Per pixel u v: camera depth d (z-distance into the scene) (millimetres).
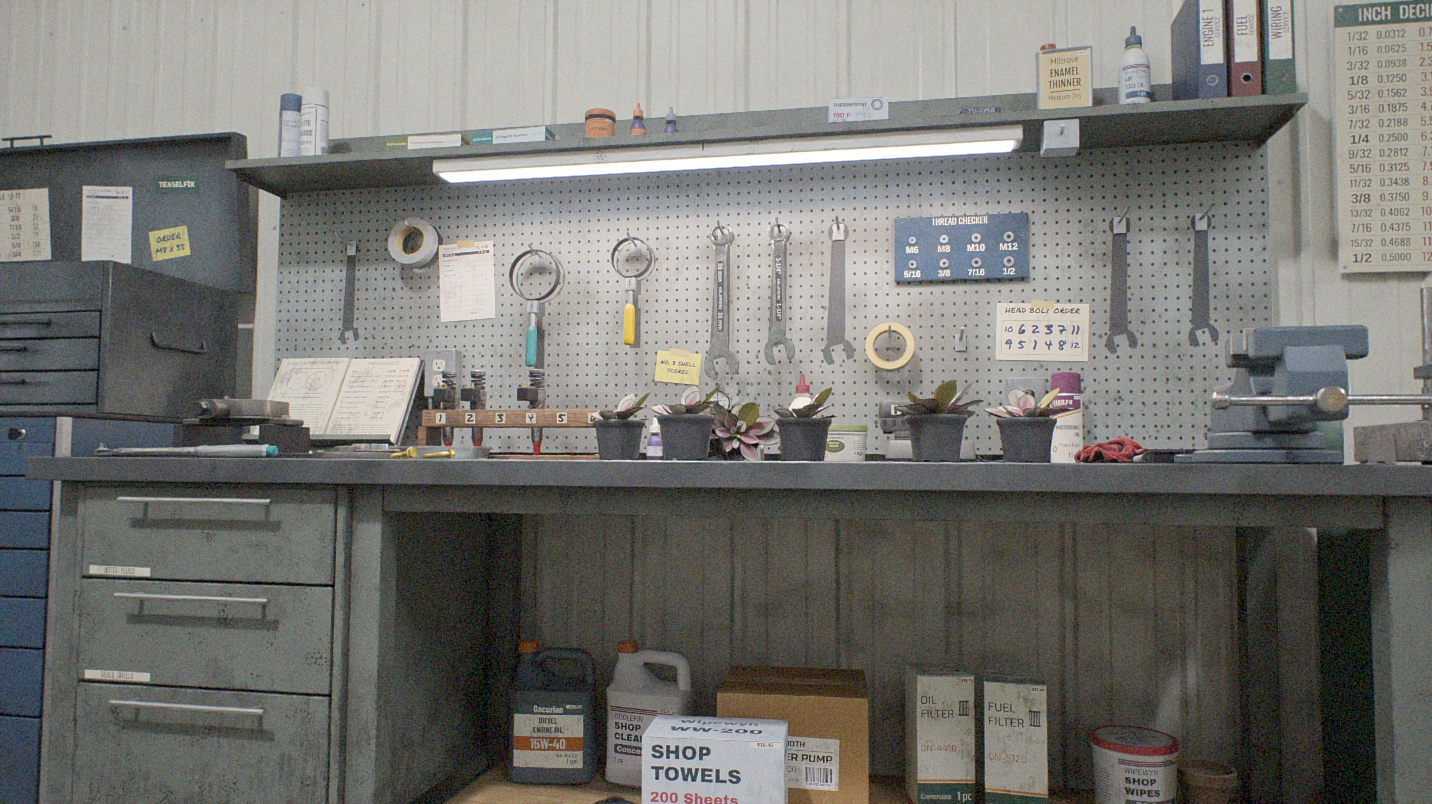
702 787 1732
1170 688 2124
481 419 2219
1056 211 2177
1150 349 2121
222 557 1759
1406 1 2090
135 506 1801
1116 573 2159
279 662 1724
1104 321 2143
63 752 1828
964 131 2031
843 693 1919
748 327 2301
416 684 1968
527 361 2335
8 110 2826
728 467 1557
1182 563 2122
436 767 2051
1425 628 1393
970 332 2199
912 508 1550
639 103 2243
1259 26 1924
